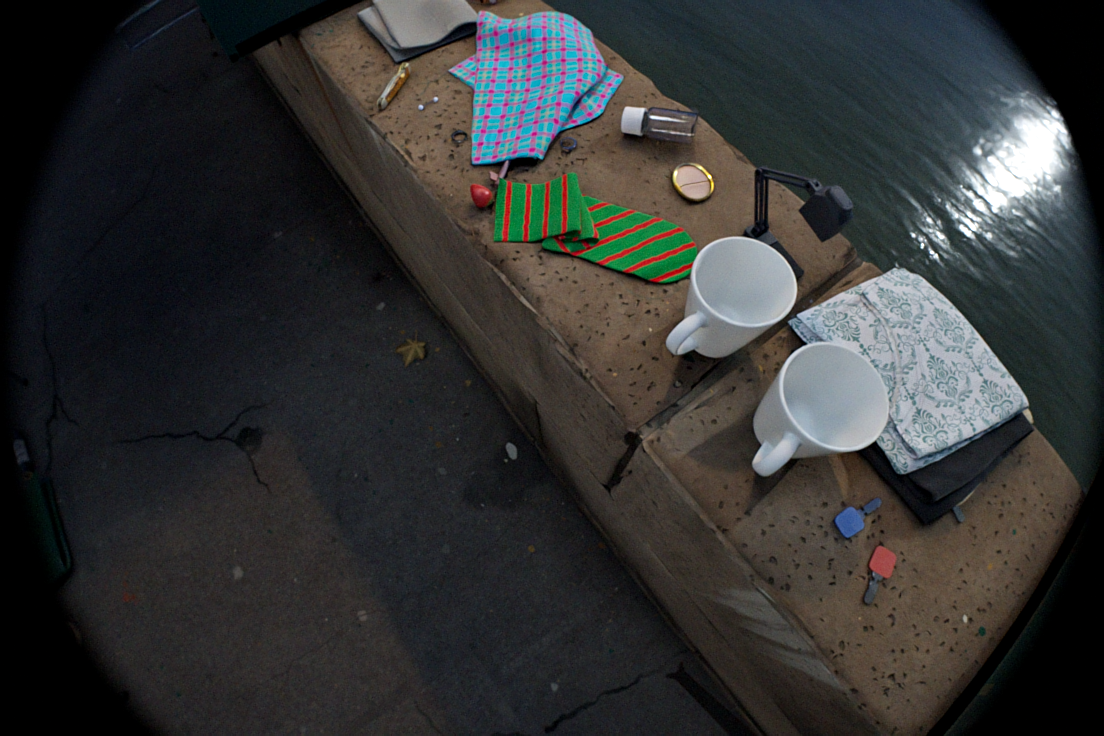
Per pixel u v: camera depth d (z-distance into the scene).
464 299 0.857
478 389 1.416
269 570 1.225
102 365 1.470
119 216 1.725
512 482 1.310
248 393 1.423
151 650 1.133
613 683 1.117
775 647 0.474
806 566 0.407
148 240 1.668
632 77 0.651
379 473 1.325
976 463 0.406
